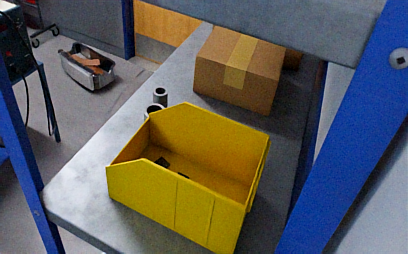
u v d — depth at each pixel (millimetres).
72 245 1799
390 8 153
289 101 770
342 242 257
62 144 2339
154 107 627
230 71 688
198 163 587
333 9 168
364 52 168
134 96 719
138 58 3302
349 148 202
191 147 572
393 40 159
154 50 3190
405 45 158
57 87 2817
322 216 243
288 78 846
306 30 180
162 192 445
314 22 175
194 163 587
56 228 597
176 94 742
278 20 183
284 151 642
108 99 2771
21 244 1772
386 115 181
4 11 1637
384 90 174
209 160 570
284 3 177
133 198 489
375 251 191
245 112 720
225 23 199
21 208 1931
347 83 457
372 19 162
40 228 538
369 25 164
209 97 747
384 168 217
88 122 2536
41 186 519
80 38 3389
